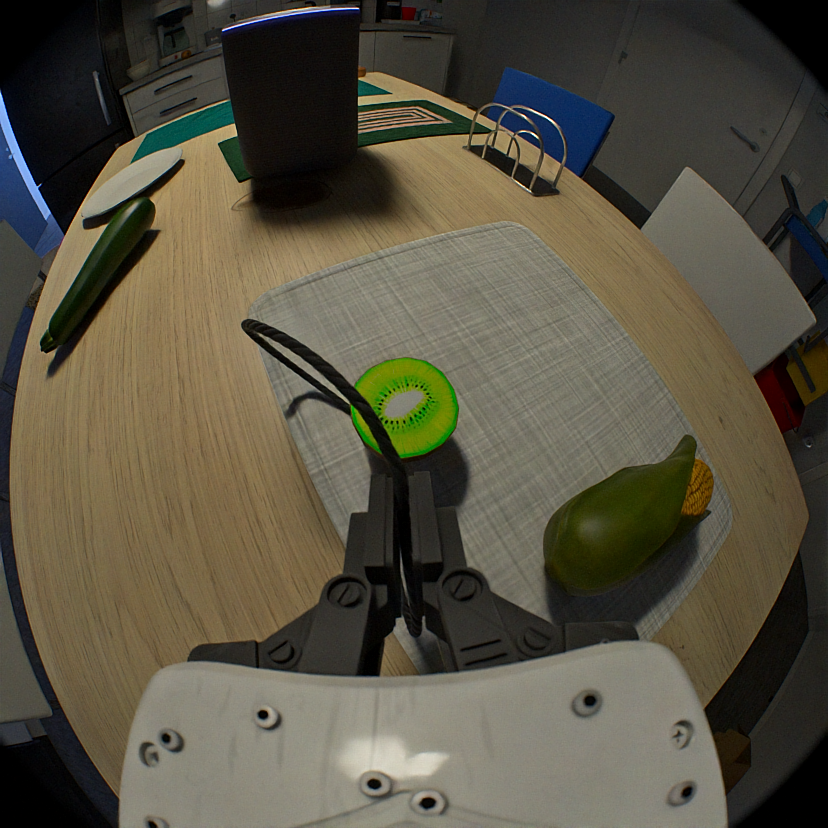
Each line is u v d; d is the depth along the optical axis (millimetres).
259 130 241
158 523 169
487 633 60
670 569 177
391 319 239
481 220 305
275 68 180
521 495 194
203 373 213
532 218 318
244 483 186
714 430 229
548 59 1166
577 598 169
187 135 426
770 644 663
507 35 1225
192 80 811
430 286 255
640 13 447
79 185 833
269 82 193
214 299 241
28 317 1090
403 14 983
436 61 1243
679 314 286
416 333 235
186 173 343
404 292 250
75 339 218
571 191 365
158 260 261
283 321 232
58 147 561
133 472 179
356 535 96
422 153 367
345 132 273
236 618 153
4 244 286
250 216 289
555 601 169
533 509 191
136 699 113
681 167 976
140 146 435
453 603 68
